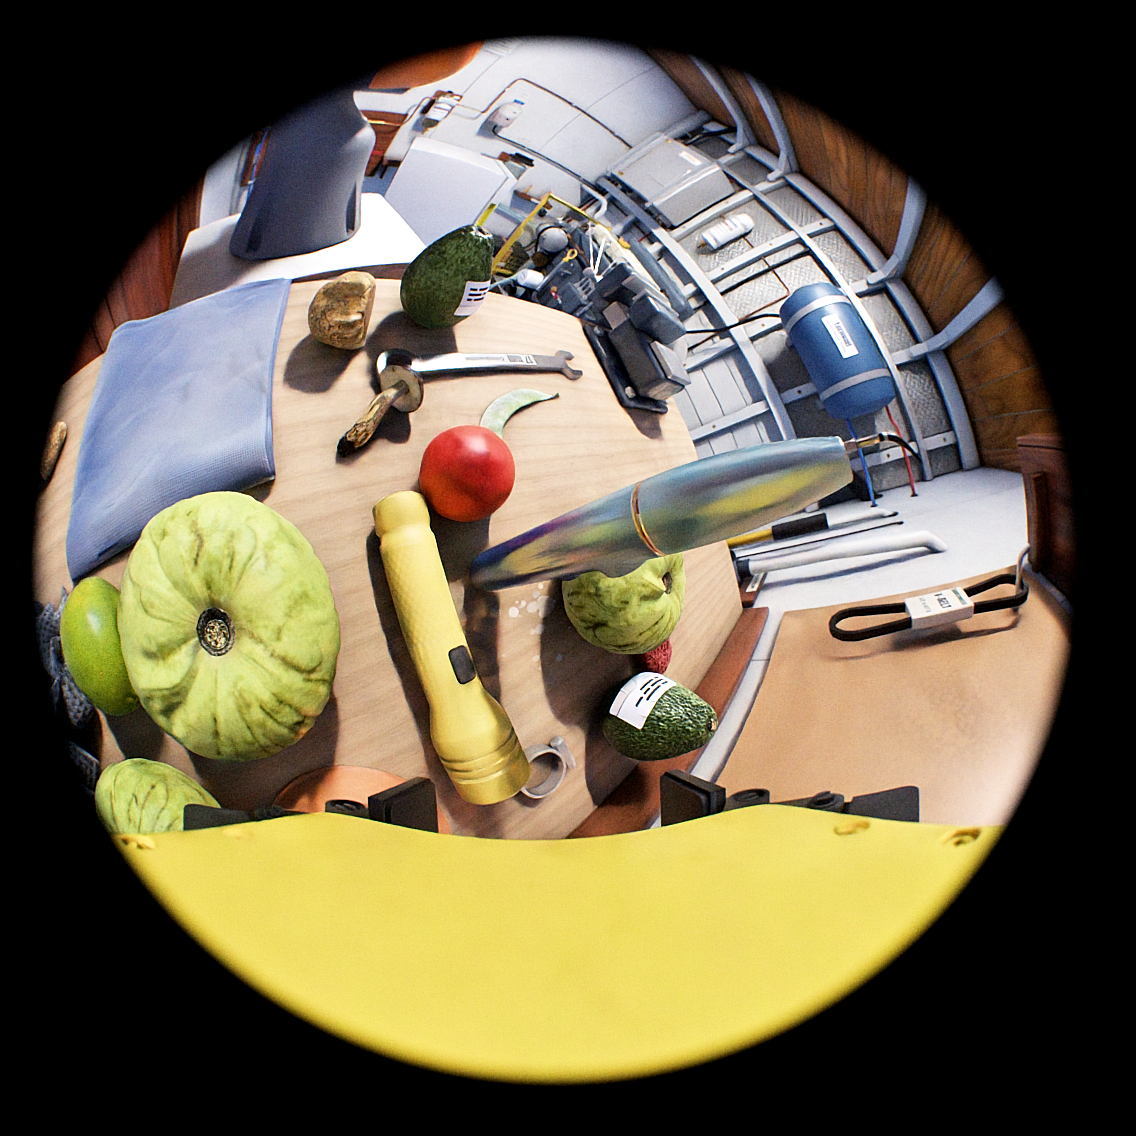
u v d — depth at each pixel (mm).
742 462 60
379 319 160
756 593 524
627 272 258
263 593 62
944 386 304
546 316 285
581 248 862
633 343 308
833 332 490
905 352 406
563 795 192
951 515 274
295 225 109
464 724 126
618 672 250
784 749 177
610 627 168
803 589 459
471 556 187
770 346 902
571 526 104
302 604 74
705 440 1314
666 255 996
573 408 276
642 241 1026
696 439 1310
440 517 178
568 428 265
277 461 116
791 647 308
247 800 65
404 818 61
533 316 270
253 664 55
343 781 103
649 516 79
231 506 59
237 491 96
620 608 163
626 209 945
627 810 192
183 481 67
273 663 61
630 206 874
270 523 71
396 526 134
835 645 256
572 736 208
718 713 267
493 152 530
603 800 214
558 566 115
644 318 275
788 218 427
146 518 50
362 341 141
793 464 51
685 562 356
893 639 190
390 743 132
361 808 51
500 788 122
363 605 141
